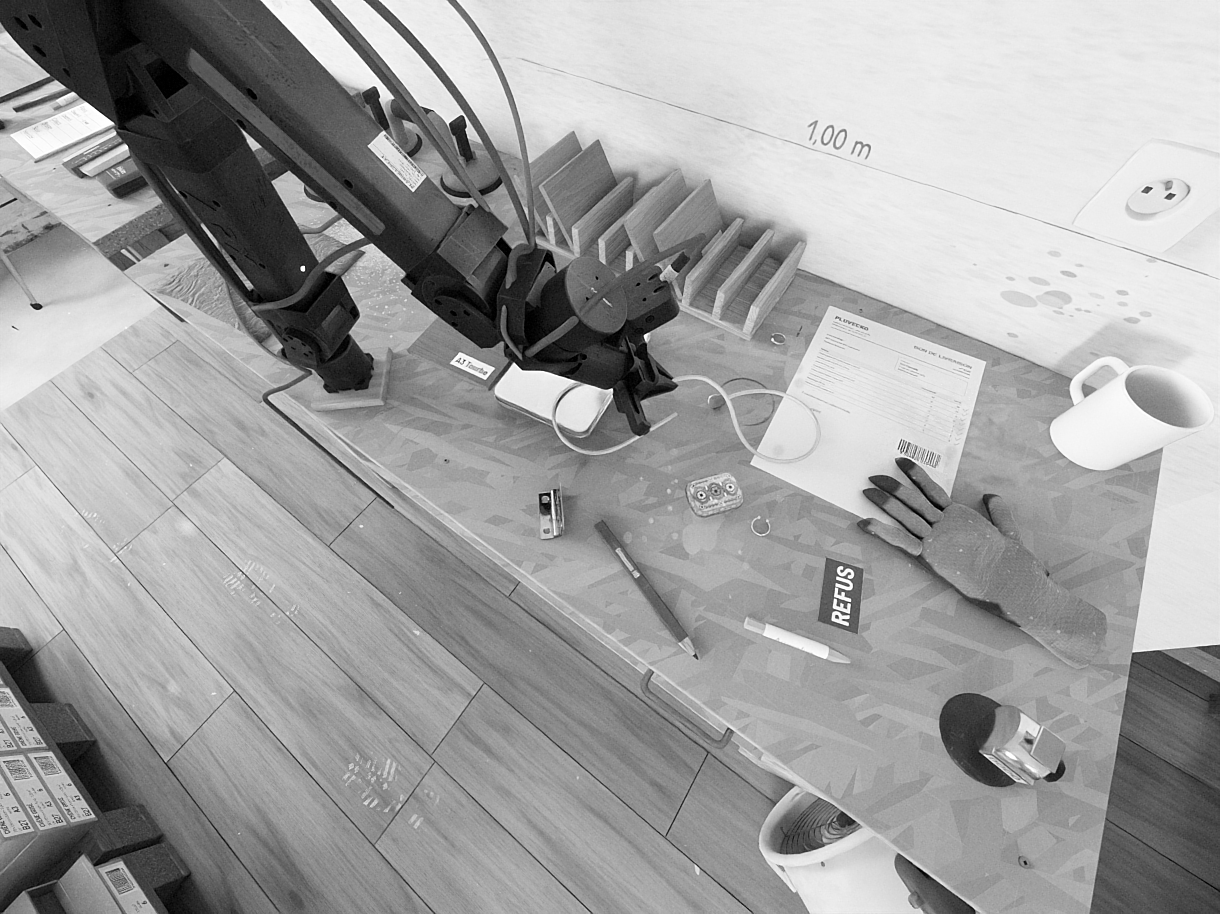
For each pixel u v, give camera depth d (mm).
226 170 342
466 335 382
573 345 364
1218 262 432
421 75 847
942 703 416
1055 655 431
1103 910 946
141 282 725
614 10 577
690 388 592
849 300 657
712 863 1005
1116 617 445
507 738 1131
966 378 585
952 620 449
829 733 408
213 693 1199
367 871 1017
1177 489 607
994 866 361
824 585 469
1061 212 472
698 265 614
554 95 717
